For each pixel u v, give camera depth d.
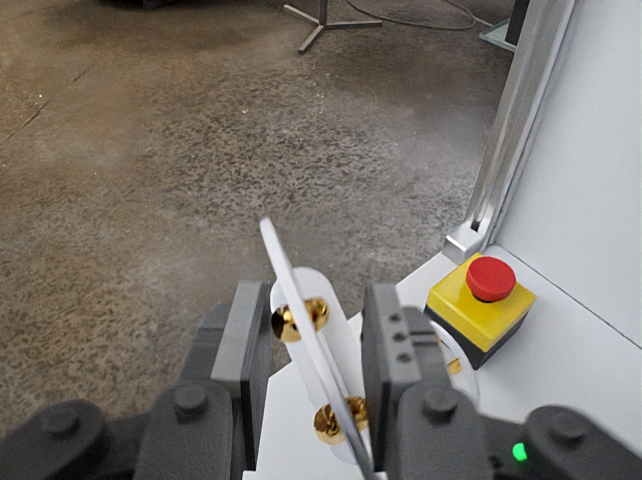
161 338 1.474
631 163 0.379
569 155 0.420
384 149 2.113
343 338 0.180
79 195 1.880
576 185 0.429
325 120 2.245
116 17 2.975
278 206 1.863
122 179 1.946
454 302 0.418
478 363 0.425
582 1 0.341
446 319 0.430
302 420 0.402
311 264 1.681
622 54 0.343
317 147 2.109
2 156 2.036
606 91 0.367
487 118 2.301
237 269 1.658
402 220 1.832
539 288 0.499
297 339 0.116
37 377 1.370
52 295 1.564
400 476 0.068
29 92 2.382
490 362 0.442
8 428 1.265
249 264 1.674
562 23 0.340
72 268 1.640
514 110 0.415
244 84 2.439
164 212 1.828
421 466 0.065
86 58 2.615
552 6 0.344
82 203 1.851
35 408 1.308
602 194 0.413
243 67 2.554
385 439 0.088
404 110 2.320
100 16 2.989
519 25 2.743
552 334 0.463
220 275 1.639
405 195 1.923
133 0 3.158
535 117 0.415
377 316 0.101
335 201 1.889
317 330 0.119
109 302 1.554
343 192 1.924
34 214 1.806
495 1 3.302
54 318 1.506
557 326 0.469
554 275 0.498
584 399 0.418
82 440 0.067
